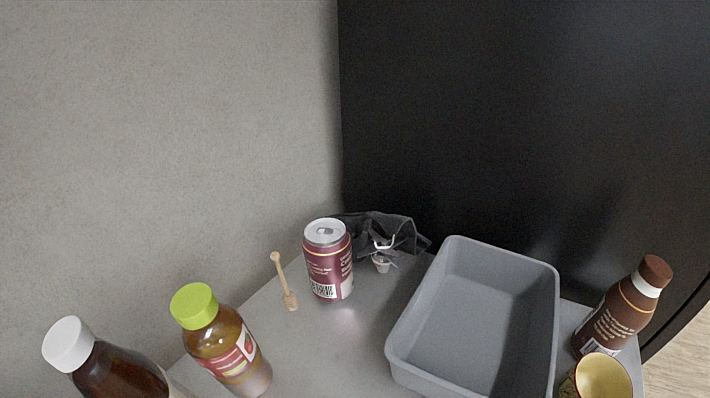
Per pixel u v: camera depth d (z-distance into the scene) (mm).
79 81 153
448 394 221
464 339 321
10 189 114
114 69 180
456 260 406
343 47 399
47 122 136
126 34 176
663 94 194
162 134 254
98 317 214
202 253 348
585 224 326
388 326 348
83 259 195
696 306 244
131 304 255
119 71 186
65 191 168
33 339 136
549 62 262
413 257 466
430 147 411
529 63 276
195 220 327
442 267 386
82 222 190
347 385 276
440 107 370
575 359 273
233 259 405
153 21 195
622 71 215
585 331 263
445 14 298
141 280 266
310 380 279
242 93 335
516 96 306
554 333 238
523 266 348
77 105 159
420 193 463
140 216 253
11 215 118
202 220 337
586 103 259
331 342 326
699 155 189
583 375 241
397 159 454
